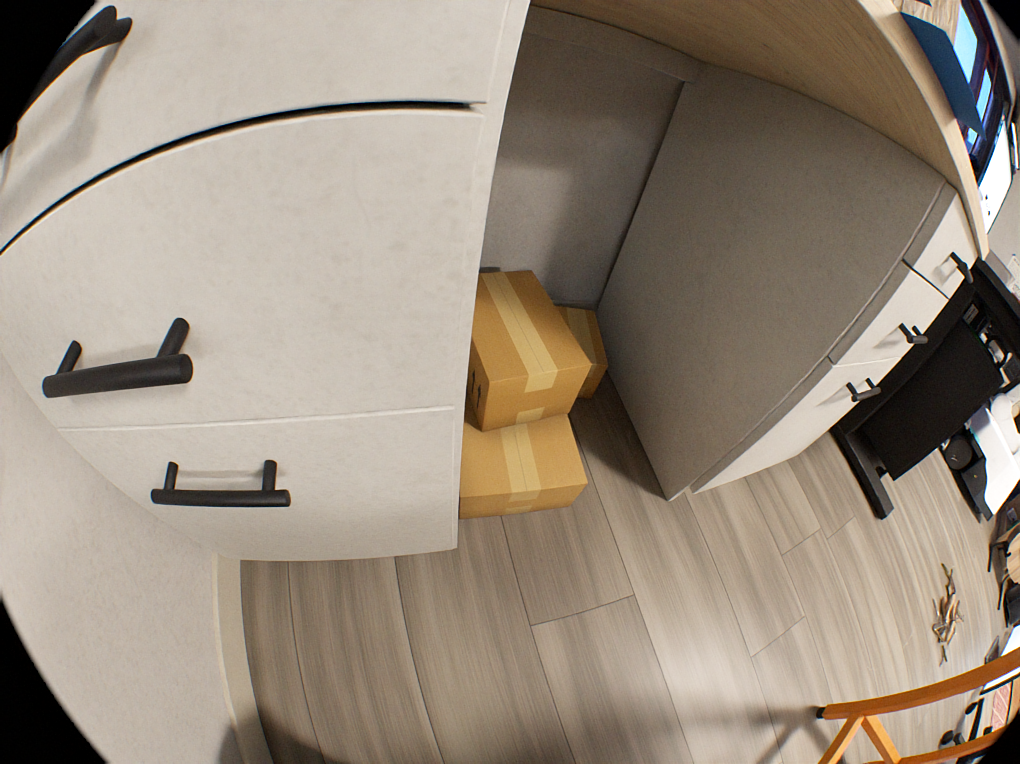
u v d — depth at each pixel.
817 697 0.398
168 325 0.105
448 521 0.374
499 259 0.768
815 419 0.526
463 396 0.236
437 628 0.455
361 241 0.117
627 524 0.639
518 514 0.613
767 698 0.413
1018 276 0.931
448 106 0.098
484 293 0.606
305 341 0.143
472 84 0.085
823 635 0.504
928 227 0.203
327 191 0.098
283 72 0.061
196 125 0.058
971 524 0.796
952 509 0.836
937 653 0.395
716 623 0.525
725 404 0.534
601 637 0.491
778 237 0.403
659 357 0.693
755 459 0.580
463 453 0.550
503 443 0.577
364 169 0.097
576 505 0.647
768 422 0.462
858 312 0.308
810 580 0.599
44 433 0.081
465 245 0.133
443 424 0.223
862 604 0.555
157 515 0.224
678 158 0.559
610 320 0.860
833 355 0.355
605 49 0.406
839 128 0.265
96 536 0.127
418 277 0.137
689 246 0.577
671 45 0.386
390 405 0.194
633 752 0.349
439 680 0.398
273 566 0.437
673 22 0.243
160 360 0.089
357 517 0.312
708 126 0.471
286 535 0.318
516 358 0.523
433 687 0.388
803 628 0.519
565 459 0.581
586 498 0.660
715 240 0.517
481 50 0.077
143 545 0.202
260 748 0.199
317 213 0.102
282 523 0.290
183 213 0.077
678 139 0.546
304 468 0.222
